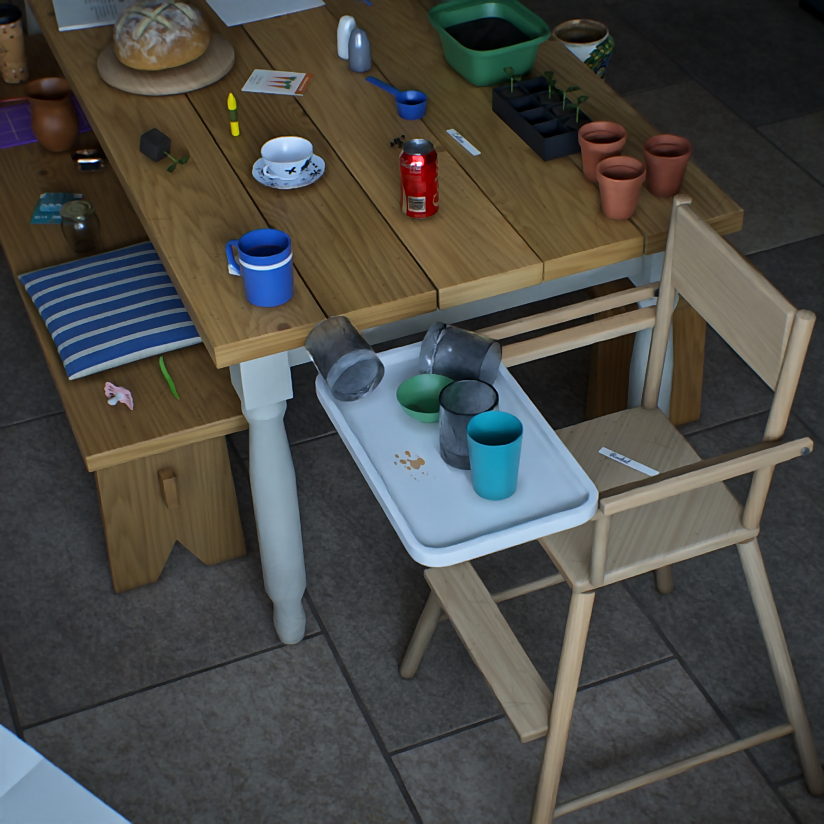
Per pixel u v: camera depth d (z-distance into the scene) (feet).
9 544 10.238
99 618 9.705
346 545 10.137
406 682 9.235
